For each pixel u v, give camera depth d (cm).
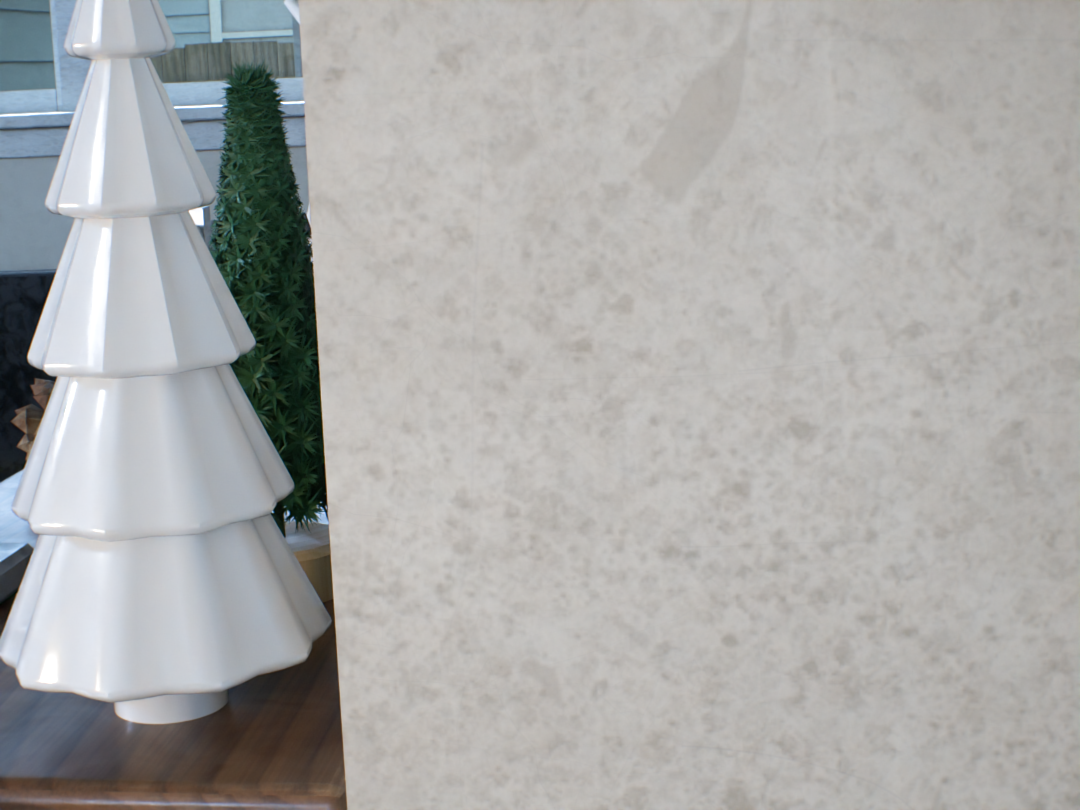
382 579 44.2
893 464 42.2
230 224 60.4
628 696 44.1
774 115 40.9
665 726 44.2
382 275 42.7
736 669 43.7
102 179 47.4
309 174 42.4
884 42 40.3
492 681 44.4
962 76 40.3
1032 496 42.0
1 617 61.8
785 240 41.5
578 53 41.1
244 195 60.0
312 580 62.0
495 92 41.5
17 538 72.8
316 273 42.9
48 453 48.9
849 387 42.0
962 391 41.7
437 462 43.5
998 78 40.2
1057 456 41.8
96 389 48.5
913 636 43.0
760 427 42.4
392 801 45.4
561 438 43.0
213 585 48.7
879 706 43.5
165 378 48.5
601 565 43.5
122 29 47.5
